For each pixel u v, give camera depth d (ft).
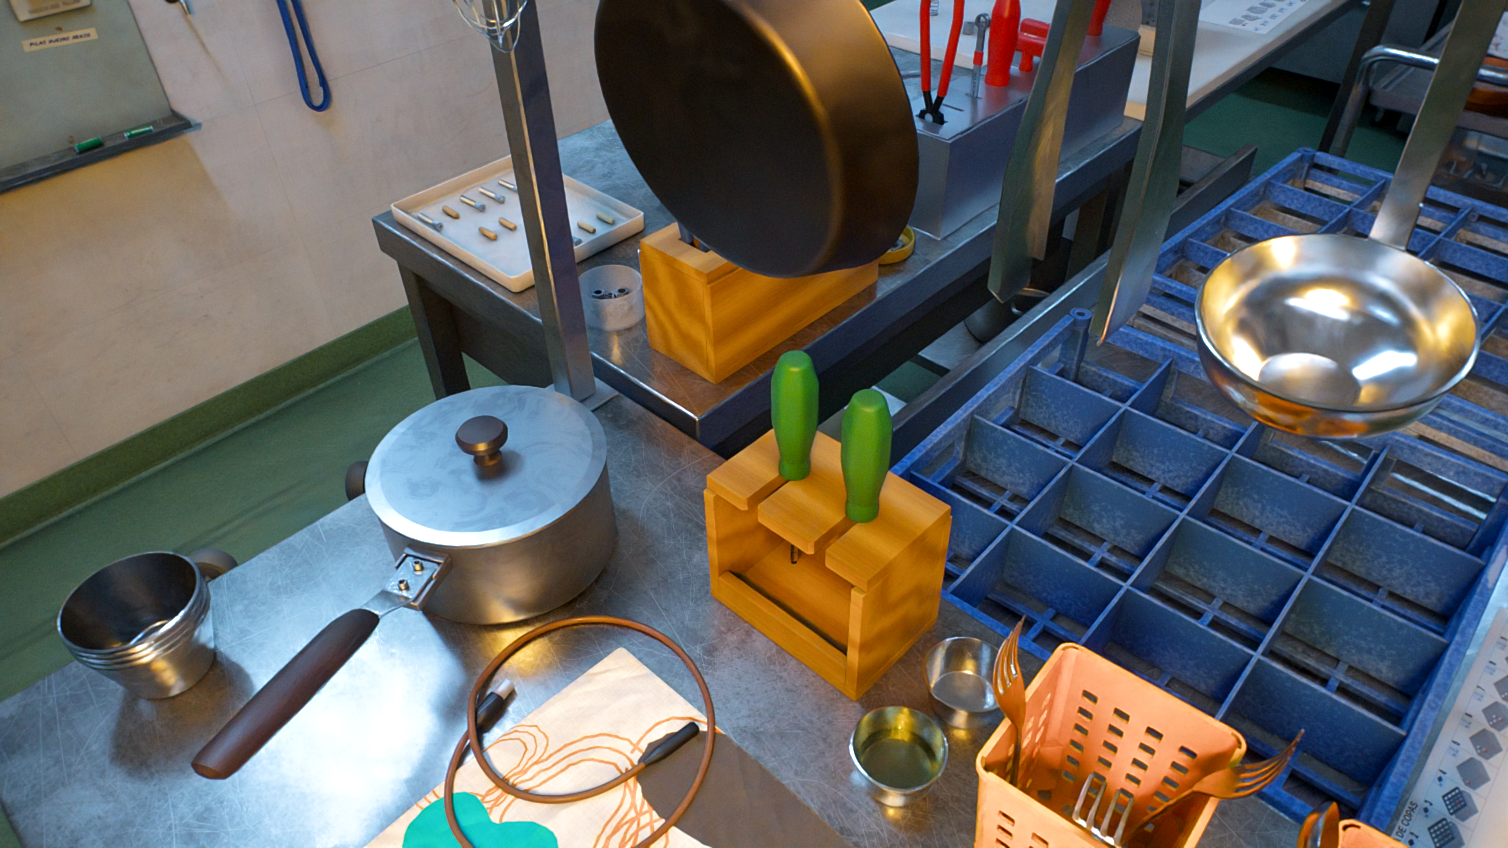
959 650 2.447
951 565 3.473
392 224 4.222
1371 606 2.980
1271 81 12.513
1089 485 3.470
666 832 2.181
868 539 2.245
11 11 5.711
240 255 7.317
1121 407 3.700
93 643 2.413
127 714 2.439
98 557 6.881
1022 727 1.953
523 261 3.958
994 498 3.714
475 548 2.411
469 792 2.262
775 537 2.728
